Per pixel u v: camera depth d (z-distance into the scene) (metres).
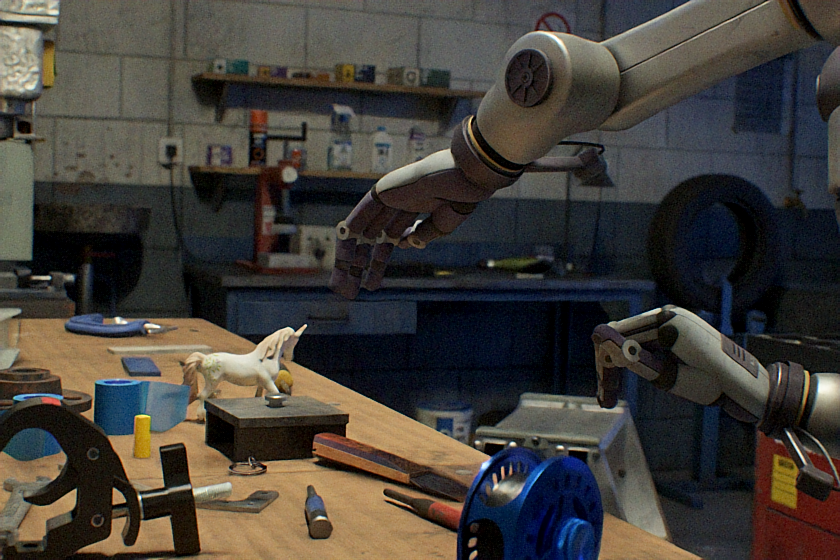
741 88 5.657
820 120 5.826
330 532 0.975
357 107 5.033
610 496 2.111
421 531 1.006
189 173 4.814
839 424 1.088
